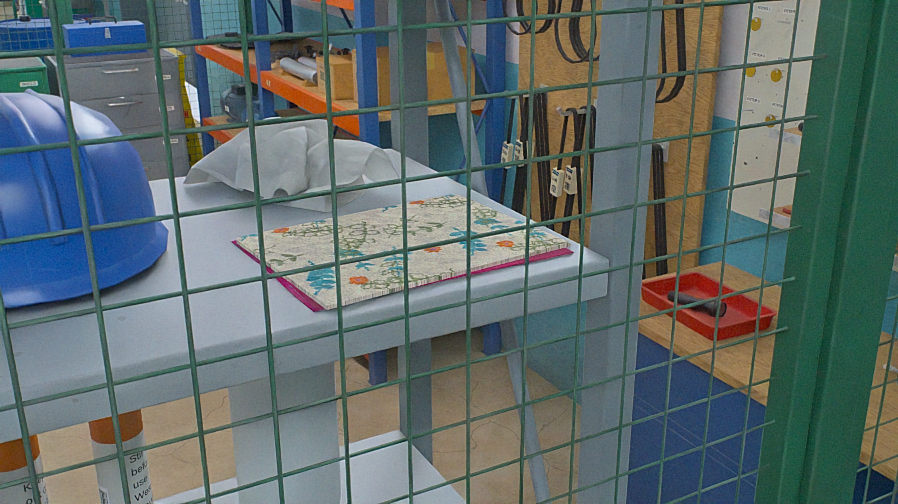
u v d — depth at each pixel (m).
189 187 0.994
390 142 4.613
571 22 2.955
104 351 0.557
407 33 1.076
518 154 3.352
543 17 0.634
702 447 0.862
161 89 0.525
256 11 4.141
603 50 0.751
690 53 2.593
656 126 2.770
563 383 3.584
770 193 2.426
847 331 0.870
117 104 5.239
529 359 3.781
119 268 0.725
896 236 0.877
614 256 0.789
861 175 0.809
